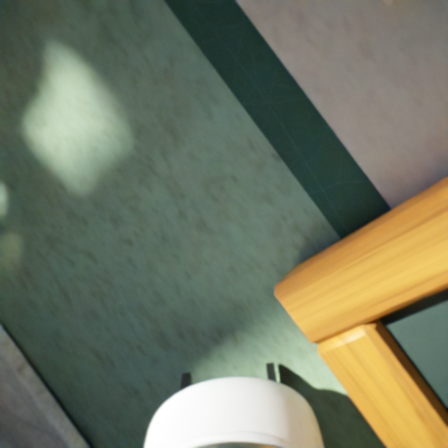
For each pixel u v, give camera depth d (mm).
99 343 342
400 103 178
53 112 279
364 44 177
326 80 190
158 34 222
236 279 253
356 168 196
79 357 364
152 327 304
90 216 296
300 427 201
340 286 193
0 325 402
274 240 231
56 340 372
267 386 219
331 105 192
